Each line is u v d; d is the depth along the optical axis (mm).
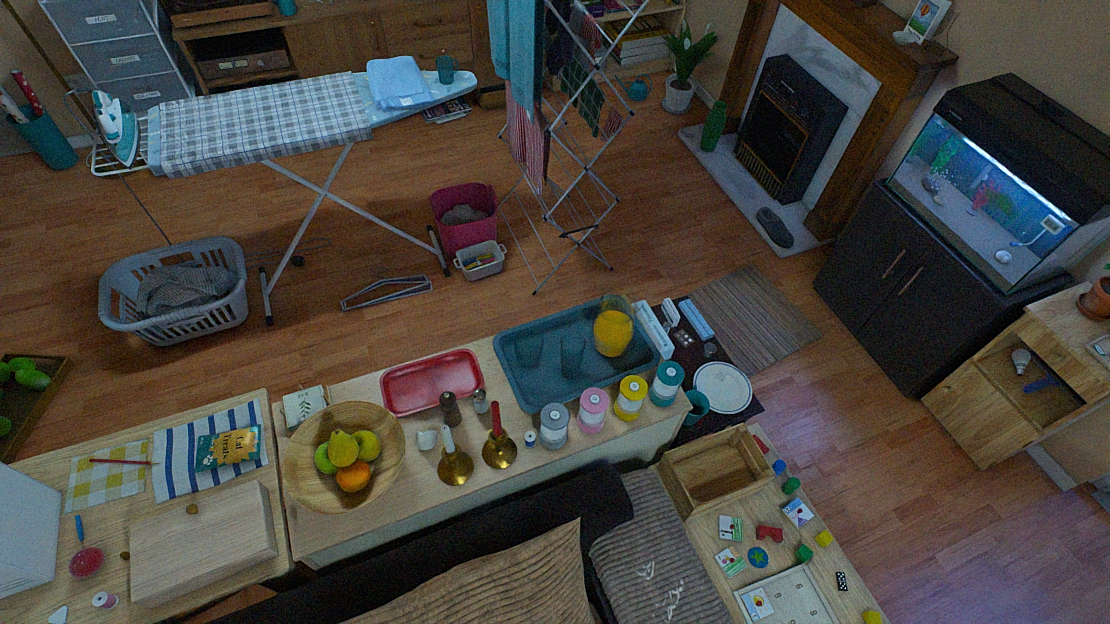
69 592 1246
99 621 1216
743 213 3136
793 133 3061
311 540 1297
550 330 1667
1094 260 1967
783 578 1559
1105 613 2023
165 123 1937
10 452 2127
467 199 2912
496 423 1286
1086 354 1798
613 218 3072
